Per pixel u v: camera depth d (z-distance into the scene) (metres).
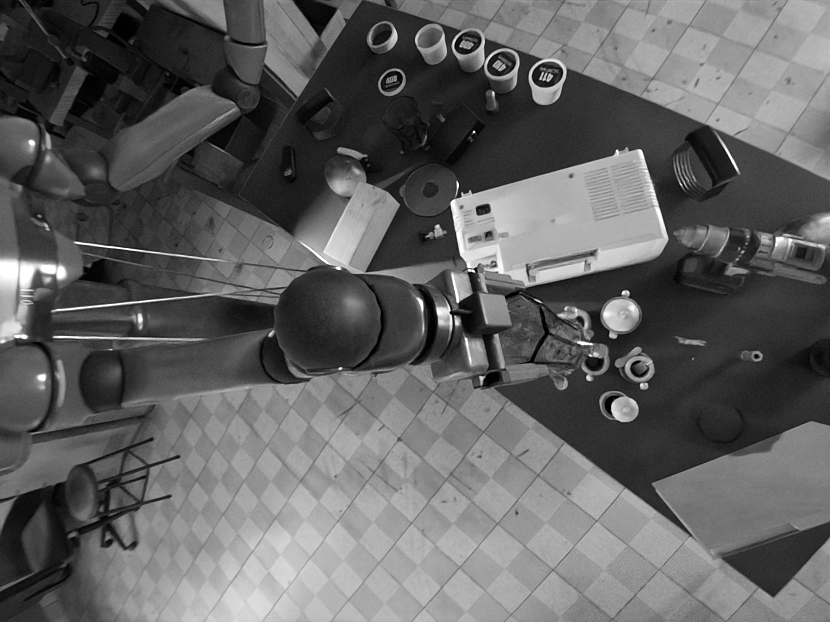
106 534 2.212
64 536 1.809
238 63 0.639
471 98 0.839
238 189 1.727
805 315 0.583
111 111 1.385
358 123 0.942
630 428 0.664
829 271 0.413
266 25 0.911
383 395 1.702
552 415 0.714
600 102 0.737
